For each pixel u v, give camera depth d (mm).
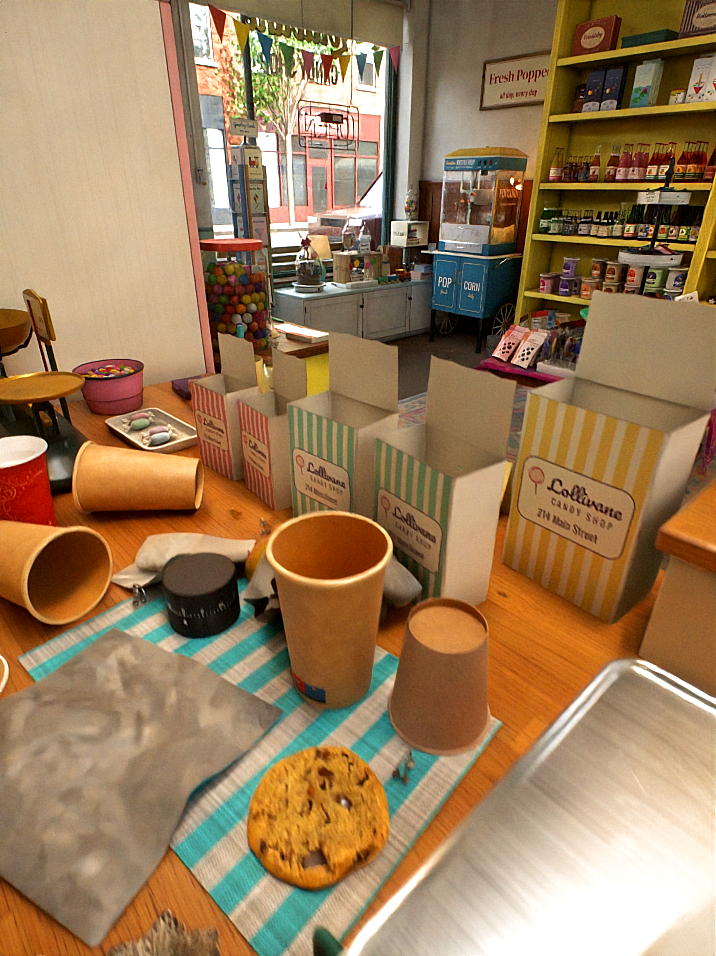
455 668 367
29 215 917
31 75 856
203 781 376
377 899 316
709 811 249
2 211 891
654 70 3483
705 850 234
